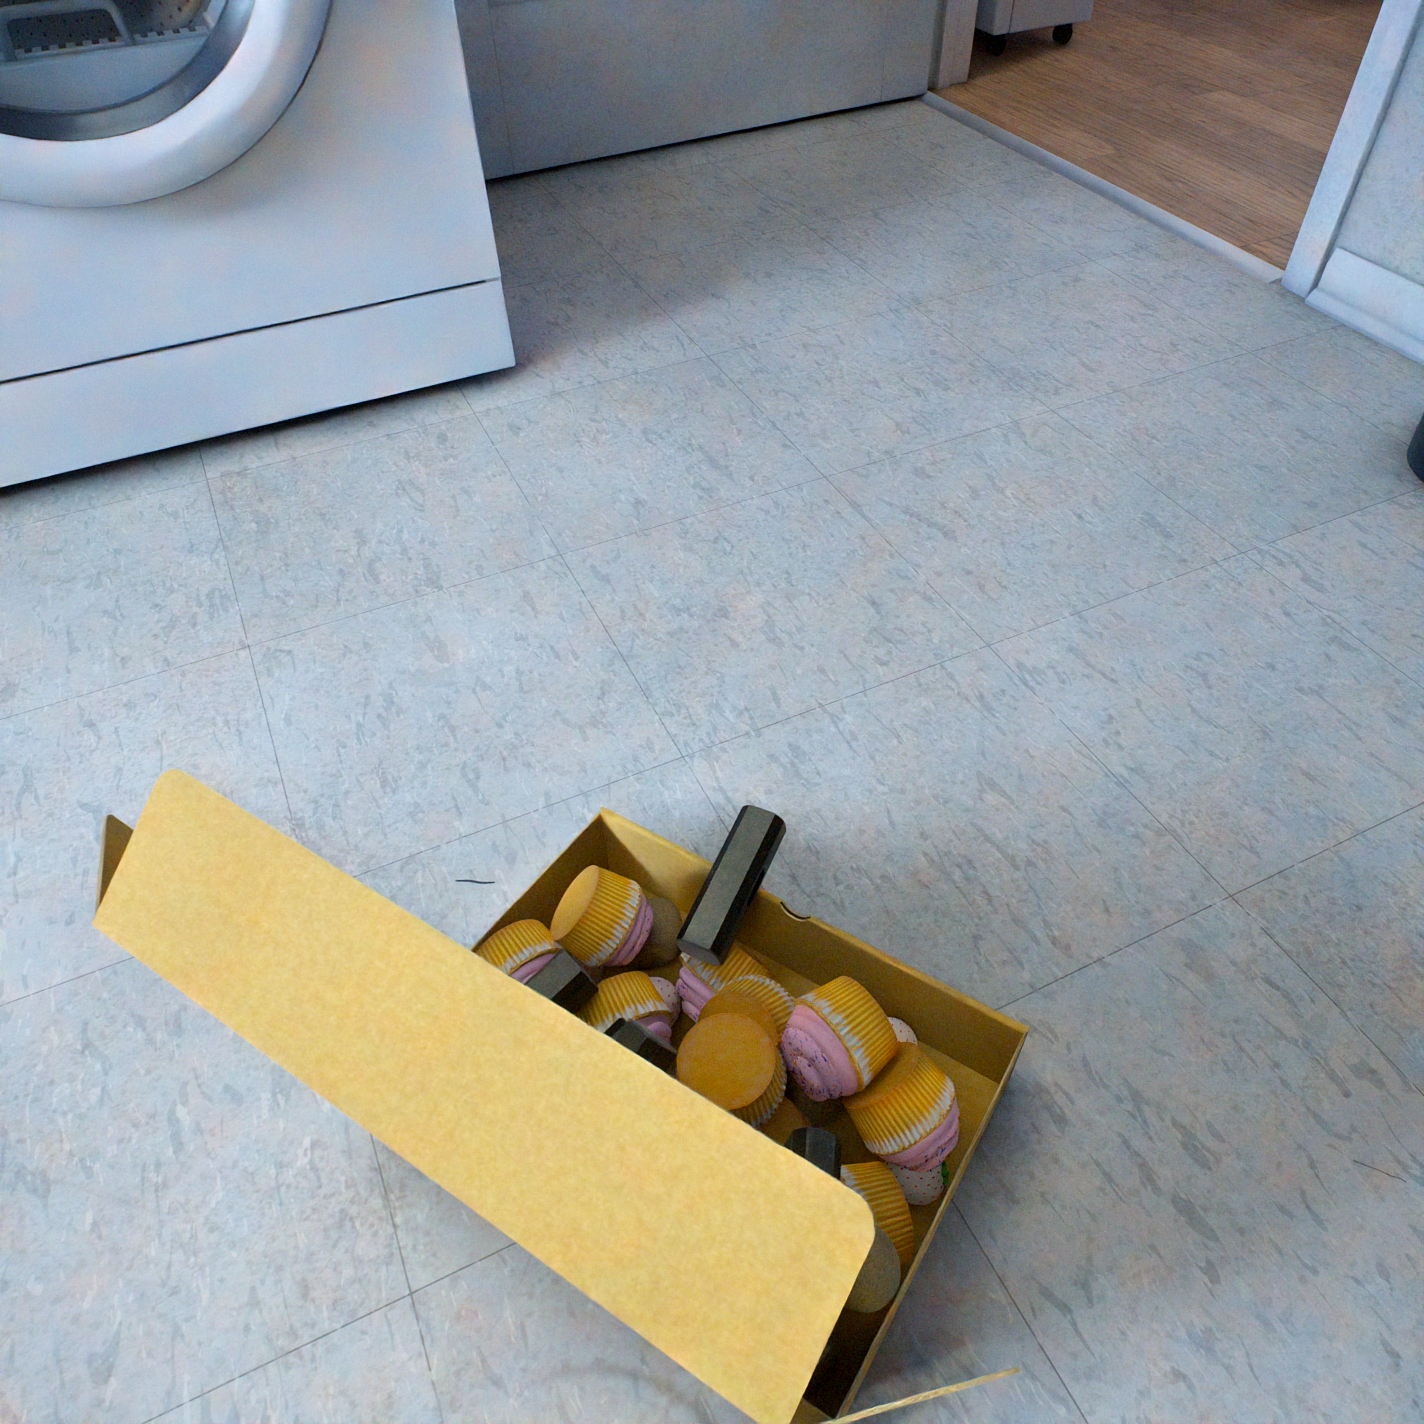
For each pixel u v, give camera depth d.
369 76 1.030
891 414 1.242
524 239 1.599
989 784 0.854
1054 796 0.844
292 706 0.926
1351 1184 0.636
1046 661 0.951
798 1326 0.299
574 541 1.083
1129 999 0.721
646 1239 0.318
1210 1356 0.575
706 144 1.867
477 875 0.800
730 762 0.874
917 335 1.374
